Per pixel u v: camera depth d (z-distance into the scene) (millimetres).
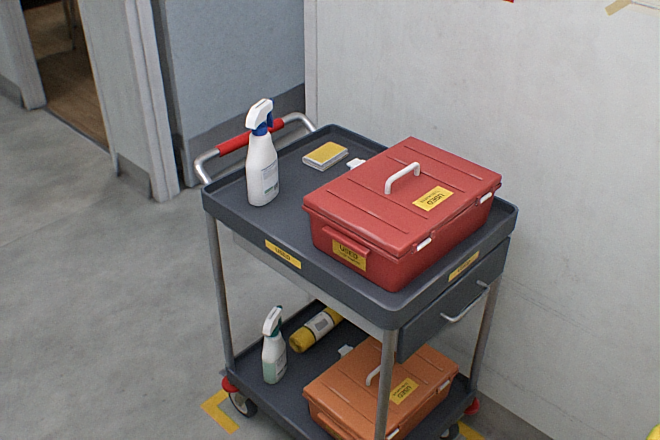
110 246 2717
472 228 1366
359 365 1728
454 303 1340
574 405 1675
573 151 1355
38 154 3355
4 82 3912
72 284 2518
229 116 3099
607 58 1214
